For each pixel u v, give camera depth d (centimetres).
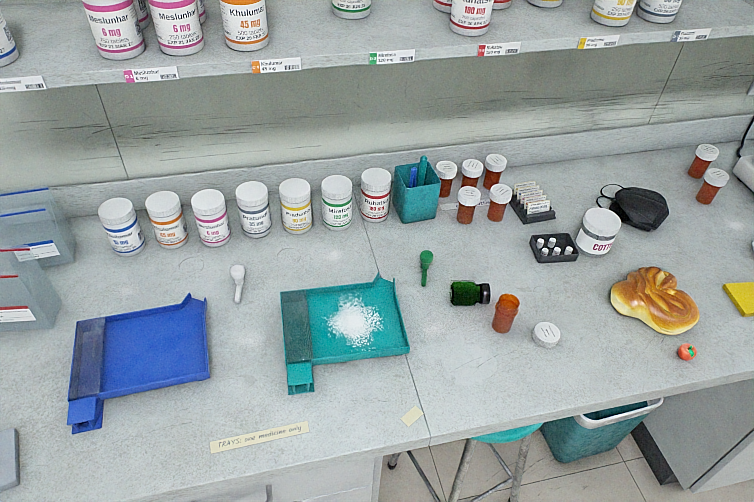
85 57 78.6
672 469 169.2
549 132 134.6
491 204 128.0
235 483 84.3
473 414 91.5
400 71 113.9
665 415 168.9
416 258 115.3
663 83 131.9
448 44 86.1
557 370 98.0
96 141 109.5
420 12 93.7
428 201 119.3
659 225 121.4
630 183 135.7
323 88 112.6
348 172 127.6
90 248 113.4
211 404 90.8
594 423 155.4
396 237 119.4
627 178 137.0
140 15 83.7
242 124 114.2
